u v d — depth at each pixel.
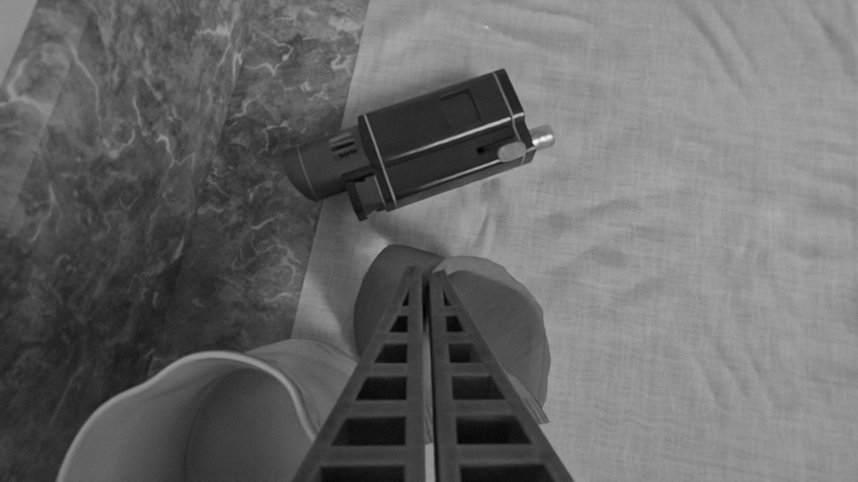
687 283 0.229
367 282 0.203
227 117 0.258
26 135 0.148
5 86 0.150
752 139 0.246
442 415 0.090
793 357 0.220
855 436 0.212
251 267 0.237
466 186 0.244
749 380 0.218
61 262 0.165
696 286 0.229
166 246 0.221
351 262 0.236
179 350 0.229
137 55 0.184
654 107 0.252
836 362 0.219
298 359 0.181
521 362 0.211
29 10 0.161
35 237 0.154
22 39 0.154
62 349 0.171
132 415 0.142
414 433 0.086
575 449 0.213
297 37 0.269
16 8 0.157
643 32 0.263
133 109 0.187
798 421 0.213
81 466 0.131
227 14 0.240
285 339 0.229
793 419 0.214
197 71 0.223
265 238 0.241
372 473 0.082
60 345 0.170
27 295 0.154
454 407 0.092
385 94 0.258
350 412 0.091
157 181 0.207
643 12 0.266
